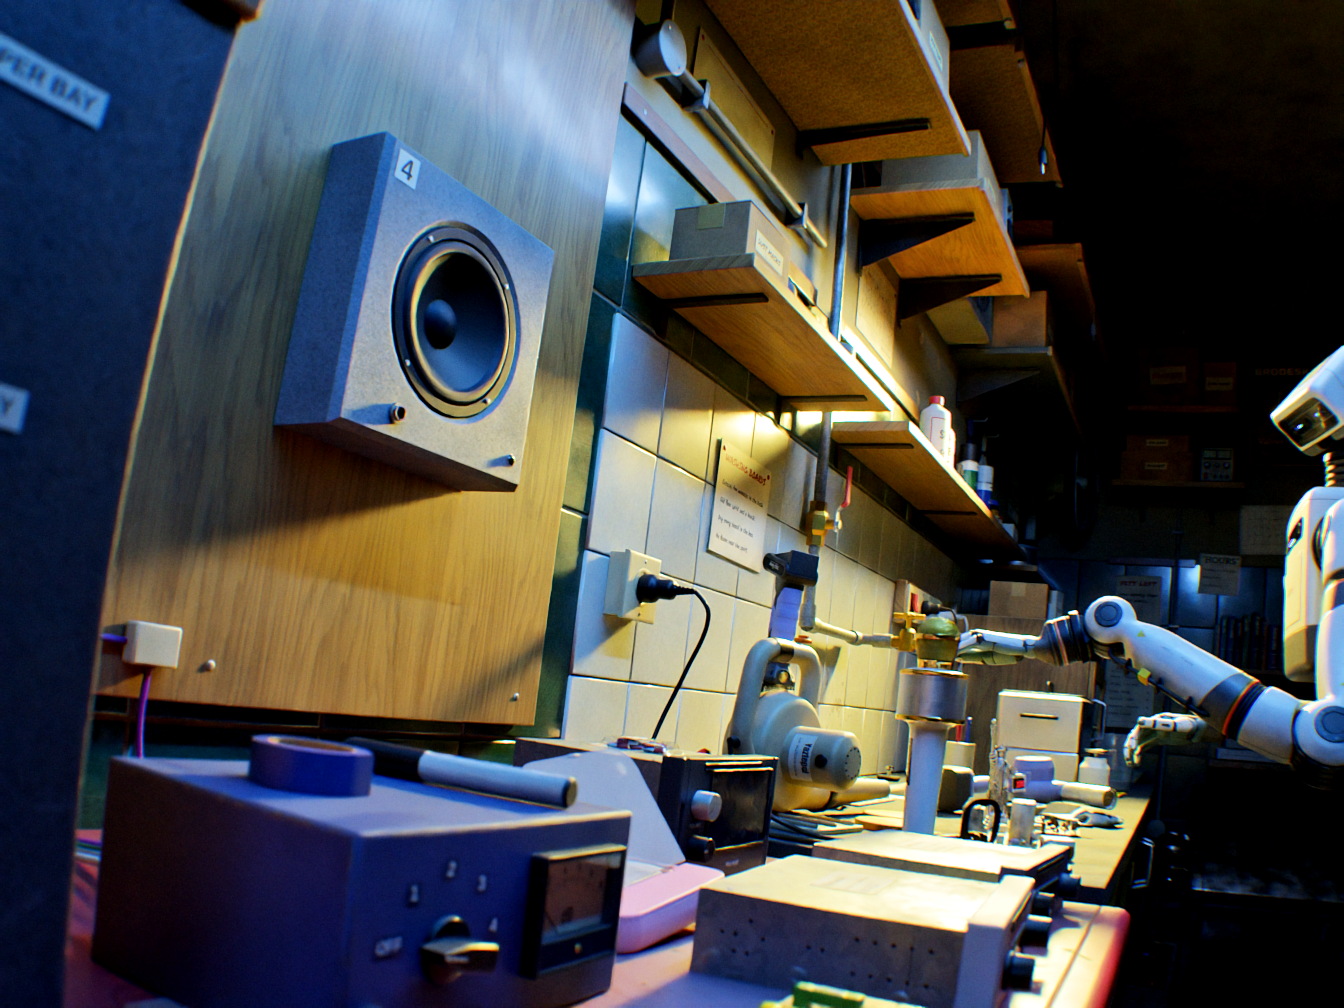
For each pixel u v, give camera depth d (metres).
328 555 0.865
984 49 1.937
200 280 0.732
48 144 0.256
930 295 2.381
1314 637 1.308
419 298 0.872
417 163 0.835
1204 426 4.137
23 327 0.255
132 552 0.692
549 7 1.105
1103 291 4.090
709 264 1.277
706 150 1.508
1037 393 3.112
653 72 1.327
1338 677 1.079
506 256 0.951
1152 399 4.057
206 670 0.753
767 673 1.376
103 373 0.279
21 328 0.254
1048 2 2.729
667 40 1.304
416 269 0.843
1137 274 4.419
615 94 1.238
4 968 0.249
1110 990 0.618
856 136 1.779
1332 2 2.449
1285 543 3.973
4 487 0.253
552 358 1.148
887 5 1.421
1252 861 2.530
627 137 1.307
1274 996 2.787
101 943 0.410
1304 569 1.346
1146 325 4.135
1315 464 3.964
